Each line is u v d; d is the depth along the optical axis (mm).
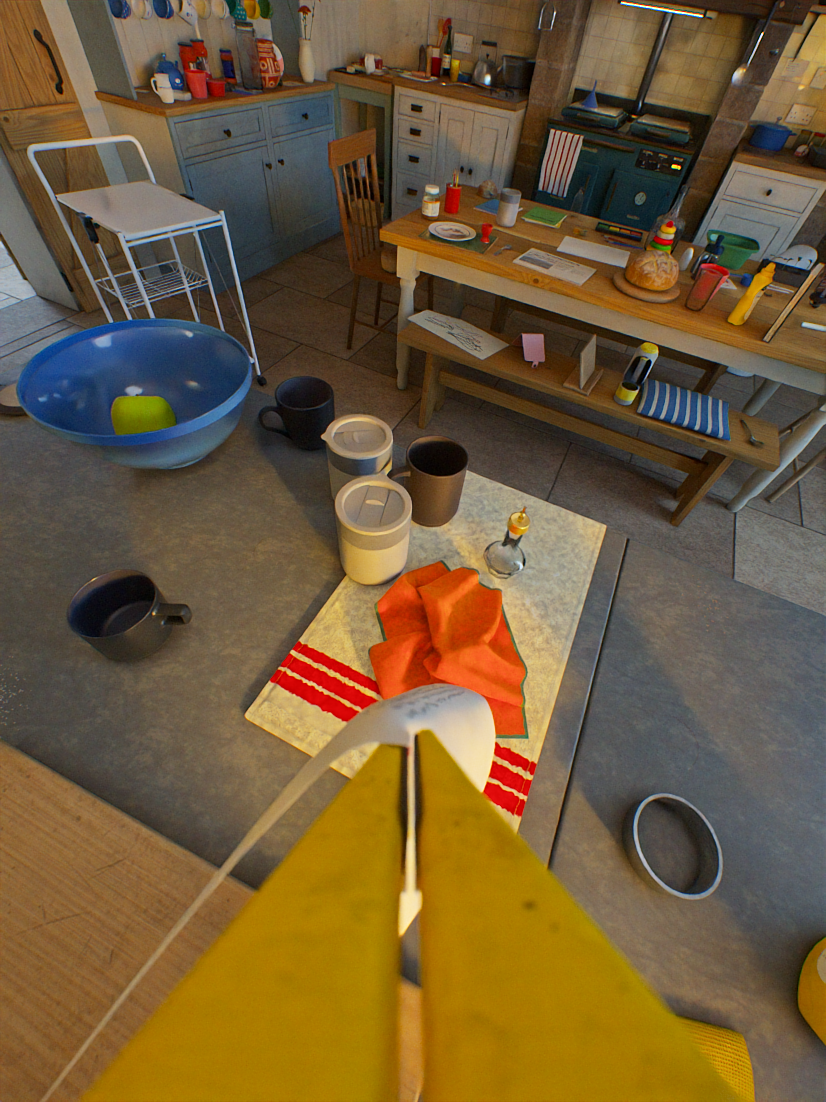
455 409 2381
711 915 410
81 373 660
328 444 571
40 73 1992
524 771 465
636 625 592
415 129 3455
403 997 343
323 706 485
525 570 624
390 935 55
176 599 549
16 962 334
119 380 702
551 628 572
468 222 1988
